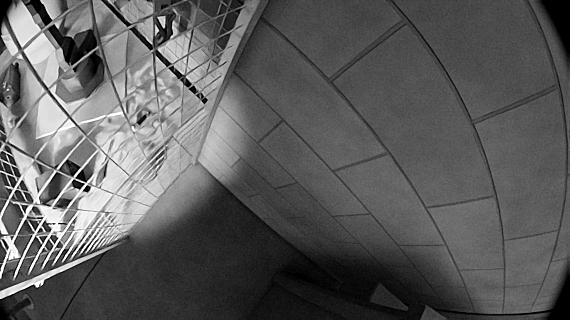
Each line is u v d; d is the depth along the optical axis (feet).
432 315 1.313
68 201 1.305
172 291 3.722
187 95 2.158
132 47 1.953
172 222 4.121
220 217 4.599
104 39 1.760
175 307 3.639
